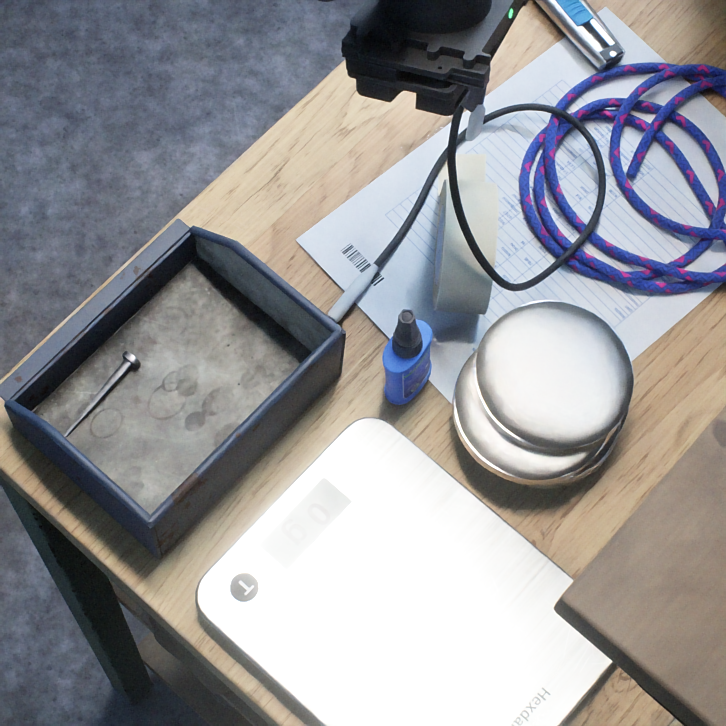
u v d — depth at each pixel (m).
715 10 1.138
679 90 1.109
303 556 0.956
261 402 1.007
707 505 0.514
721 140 1.095
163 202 2.070
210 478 0.936
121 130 2.108
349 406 1.013
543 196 1.066
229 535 0.978
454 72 0.801
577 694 0.930
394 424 1.009
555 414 0.960
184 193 2.076
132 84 2.136
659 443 1.011
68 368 1.000
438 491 0.975
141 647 1.720
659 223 1.062
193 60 2.153
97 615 1.401
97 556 0.971
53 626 1.855
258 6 2.190
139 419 1.000
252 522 0.982
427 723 0.921
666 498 0.514
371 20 0.821
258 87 2.141
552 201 1.072
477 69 0.796
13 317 2.001
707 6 1.139
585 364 0.974
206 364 1.016
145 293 1.018
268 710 0.939
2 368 1.975
